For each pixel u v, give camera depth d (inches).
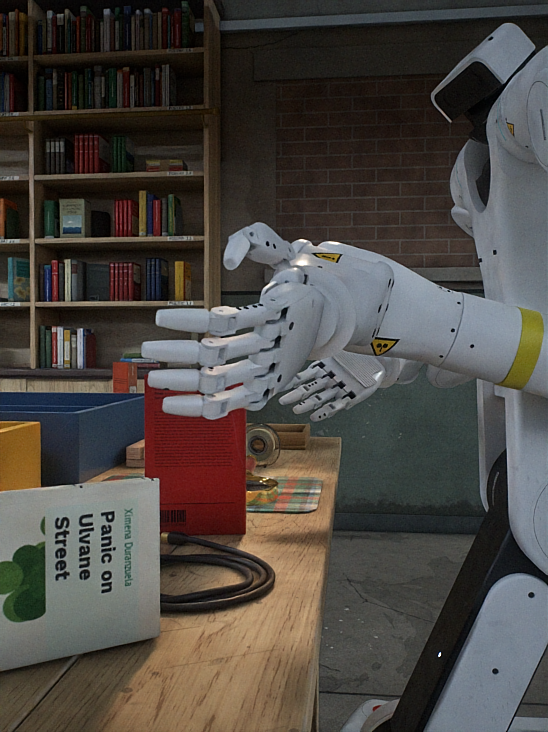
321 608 21.86
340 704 71.82
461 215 41.29
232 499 29.39
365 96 137.99
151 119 135.51
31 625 17.02
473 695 31.17
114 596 18.06
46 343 135.54
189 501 29.24
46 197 139.30
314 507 34.00
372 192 138.29
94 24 132.93
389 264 25.24
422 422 138.48
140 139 142.95
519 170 29.31
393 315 25.31
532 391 26.25
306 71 138.80
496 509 33.68
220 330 15.86
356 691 74.54
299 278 19.12
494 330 25.35
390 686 75.65
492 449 35.51
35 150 134.40
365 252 25.12
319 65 138.49
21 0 133.63
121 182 135.95
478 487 137.58
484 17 133.91
